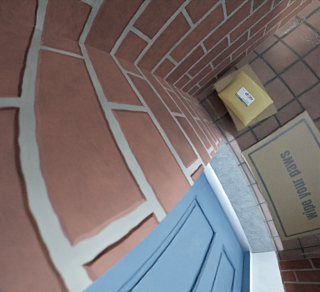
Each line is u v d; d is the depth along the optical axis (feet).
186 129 0.806
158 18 0.574
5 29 0.192
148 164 0.379
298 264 1.044
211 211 1.790
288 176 1.311
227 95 1.468
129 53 0.766
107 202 0.230
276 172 1.445
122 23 0.521
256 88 1.196
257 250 1.680
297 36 0.859
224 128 1.995
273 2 0.570
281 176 1.390
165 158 0.459
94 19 0.425
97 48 0.602
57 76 0.291
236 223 1.987
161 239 0.953
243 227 1.904
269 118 1.461
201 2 0.522
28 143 0.167
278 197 1.427
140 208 0.275
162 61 1.002
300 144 1.152
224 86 1.519
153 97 0.720
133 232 0.227
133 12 0.480
